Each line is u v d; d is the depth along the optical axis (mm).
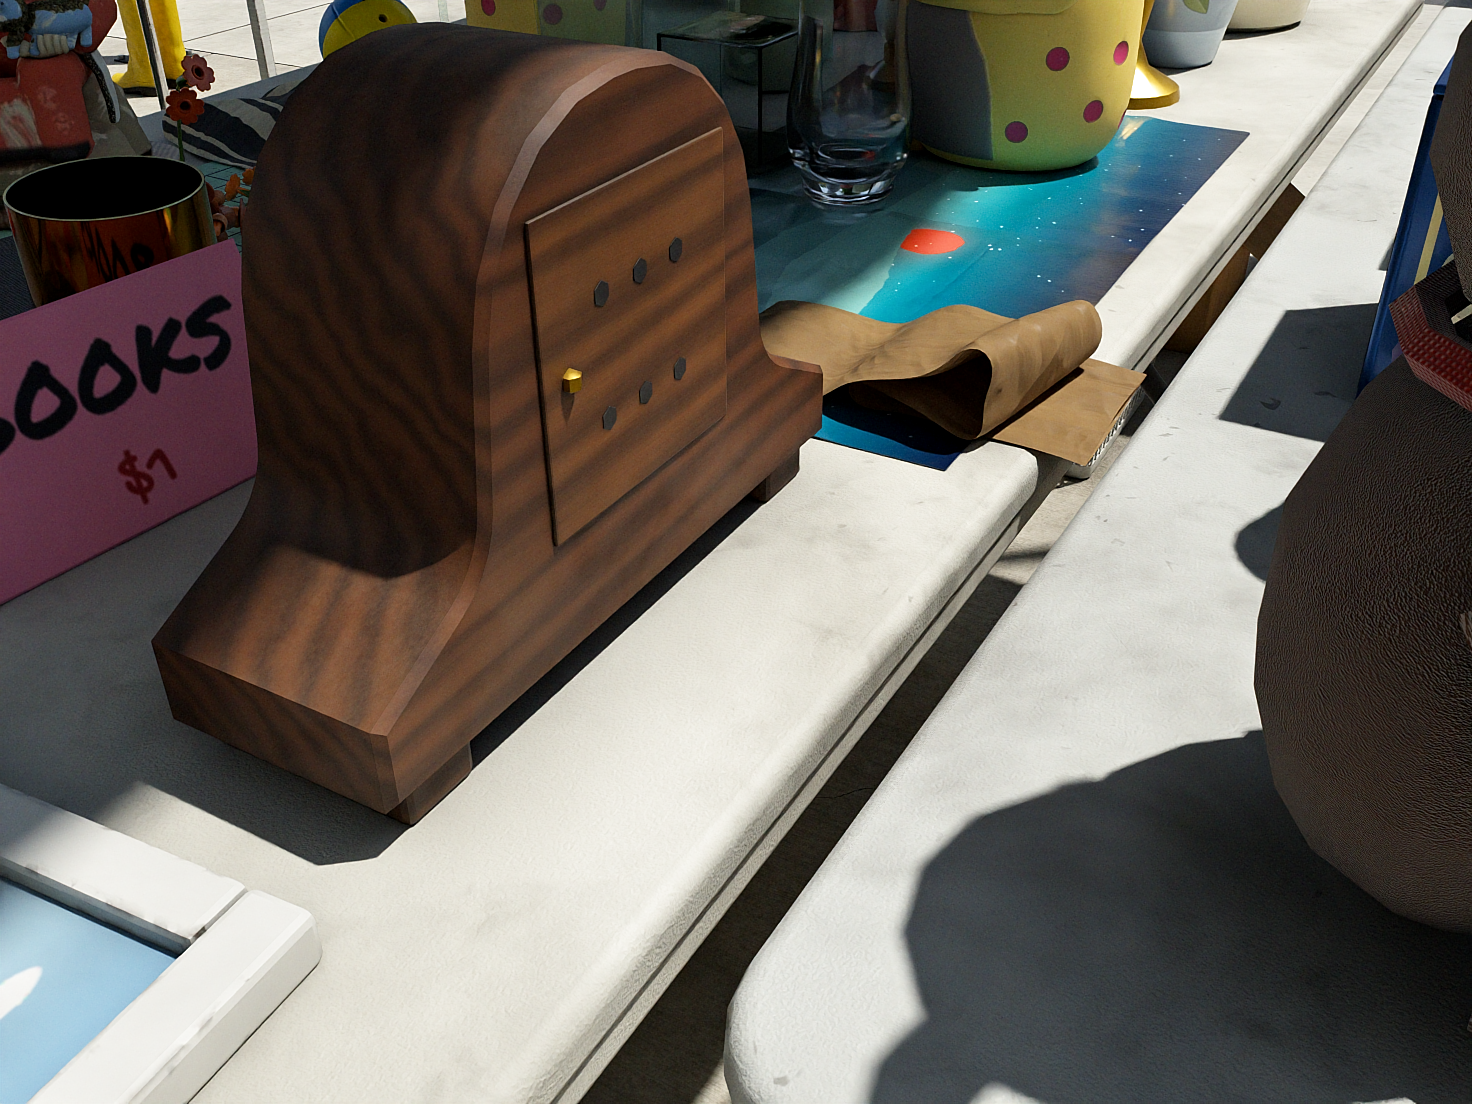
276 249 392
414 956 367
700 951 1320
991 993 355
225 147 938
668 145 417
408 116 380
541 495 408
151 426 546
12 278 745
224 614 407
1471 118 269
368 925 376
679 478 478
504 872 391
